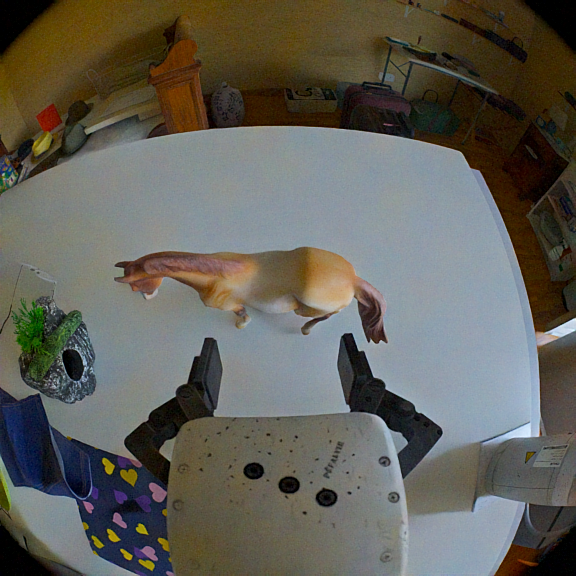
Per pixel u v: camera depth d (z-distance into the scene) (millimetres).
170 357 296
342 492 82
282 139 438
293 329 313
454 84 1683
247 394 284
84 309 313
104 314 312
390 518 70
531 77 1051
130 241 354
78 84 1347
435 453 255
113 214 374
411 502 230
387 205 386
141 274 175
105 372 283
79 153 942
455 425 267
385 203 387
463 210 393
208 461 94
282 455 98
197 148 430
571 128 876
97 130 1012
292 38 1466
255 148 427
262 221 368
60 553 116
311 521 71
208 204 379
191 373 156
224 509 75
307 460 96
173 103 824
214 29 1305
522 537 387
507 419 263
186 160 417
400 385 289
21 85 864
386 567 50
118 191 394
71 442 235
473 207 398
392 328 315
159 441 121
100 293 323
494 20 672
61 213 381
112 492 218
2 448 188
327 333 312
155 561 178
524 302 335
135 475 234
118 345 297
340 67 1734
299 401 283
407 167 423
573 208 1138
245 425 113
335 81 1879
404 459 106
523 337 309
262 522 70
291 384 290
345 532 66
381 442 103
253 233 360
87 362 261
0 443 191
